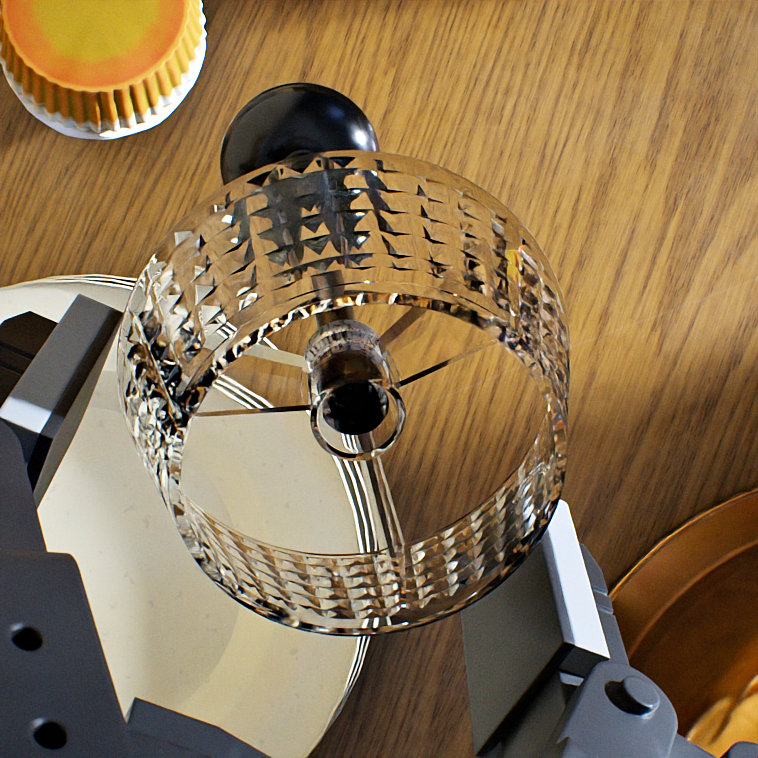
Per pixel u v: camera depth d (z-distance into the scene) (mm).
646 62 333
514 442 337
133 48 285
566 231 335
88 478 323
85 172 337
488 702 131
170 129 336
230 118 336
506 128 334
